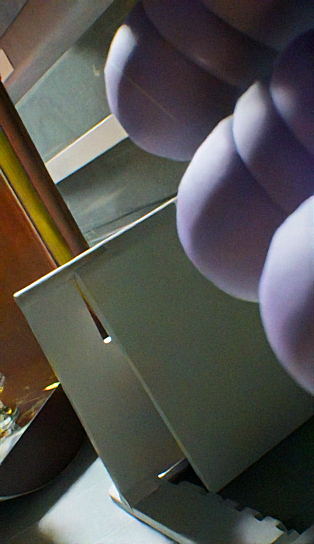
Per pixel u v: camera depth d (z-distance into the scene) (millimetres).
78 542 270
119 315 239
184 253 249
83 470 337
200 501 238
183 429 242
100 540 262
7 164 504
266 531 202
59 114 803
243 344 253
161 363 242
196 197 52
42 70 640
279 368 257
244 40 58
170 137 63
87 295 240
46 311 239
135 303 241
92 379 251
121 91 63
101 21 658
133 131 65
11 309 512
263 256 51
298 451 246
